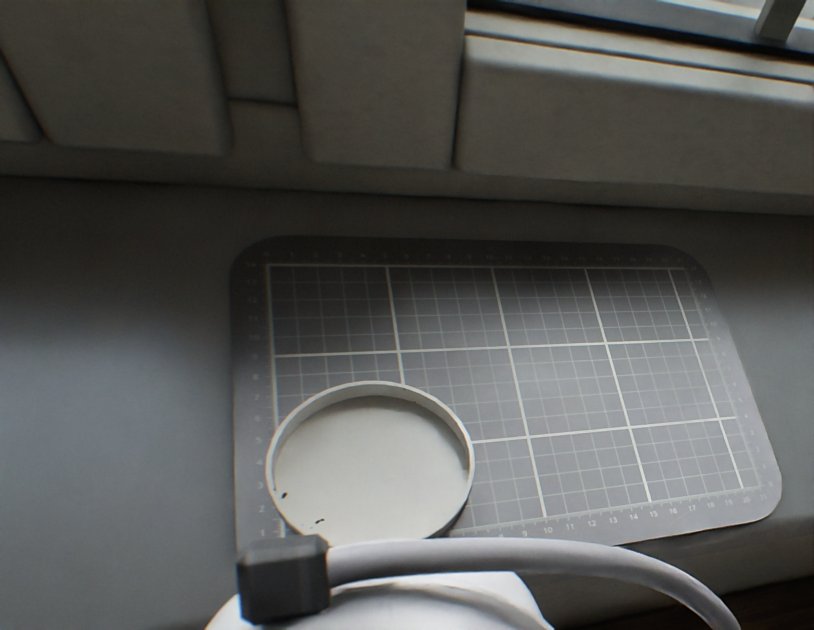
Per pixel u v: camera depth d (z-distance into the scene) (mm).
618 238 404
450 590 120
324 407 293
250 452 276
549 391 337
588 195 399
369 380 308
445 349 328
